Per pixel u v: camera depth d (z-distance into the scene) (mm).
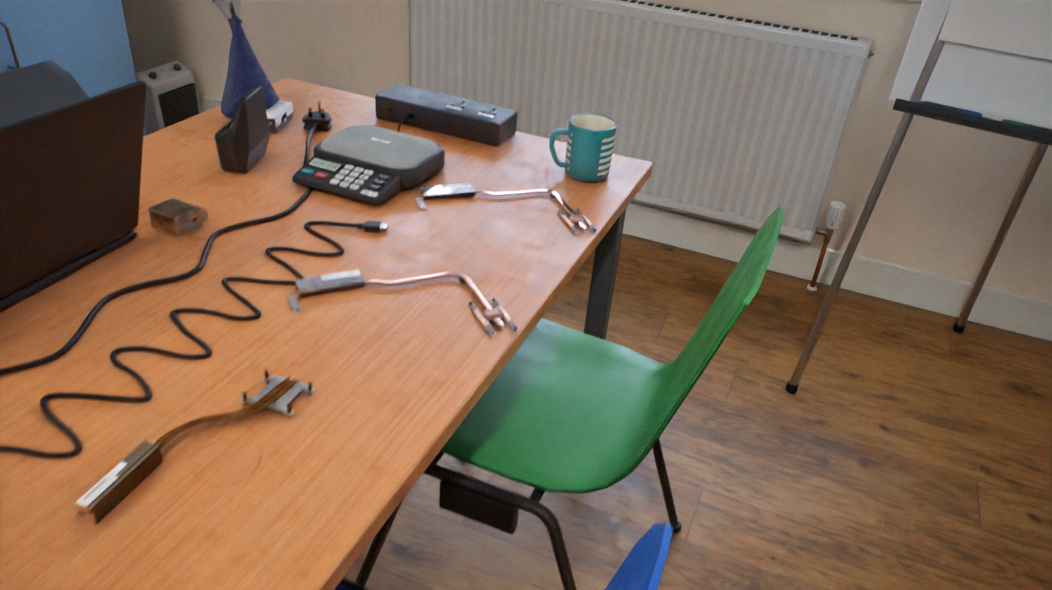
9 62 2459
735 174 2503
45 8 2518
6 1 2407
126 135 1000
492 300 1056
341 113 1578
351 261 1119
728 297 1226
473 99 2727
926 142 2347
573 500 1767
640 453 1162
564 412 1343
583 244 1215
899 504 1840
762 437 1992
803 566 1669
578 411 1348
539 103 2643
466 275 1113
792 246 2627
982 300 2484
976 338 2448
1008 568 1711
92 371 884
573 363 1455
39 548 689
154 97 3042
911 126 2341
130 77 2874
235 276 1053
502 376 1400
